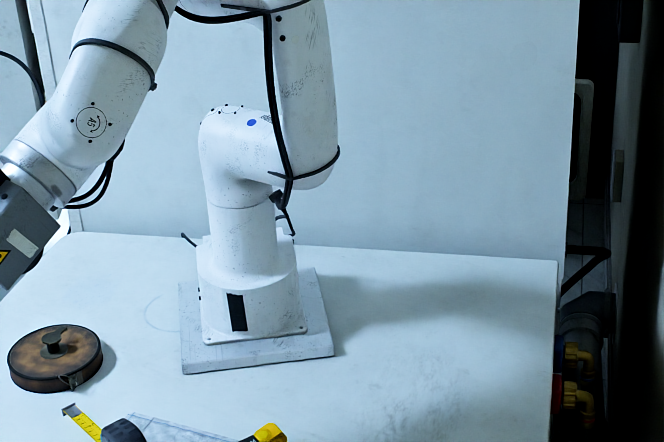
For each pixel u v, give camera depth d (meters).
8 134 1.635
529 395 1.299
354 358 1.378
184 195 1.655
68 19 1.548
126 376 1.370
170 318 1.473
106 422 1.296
